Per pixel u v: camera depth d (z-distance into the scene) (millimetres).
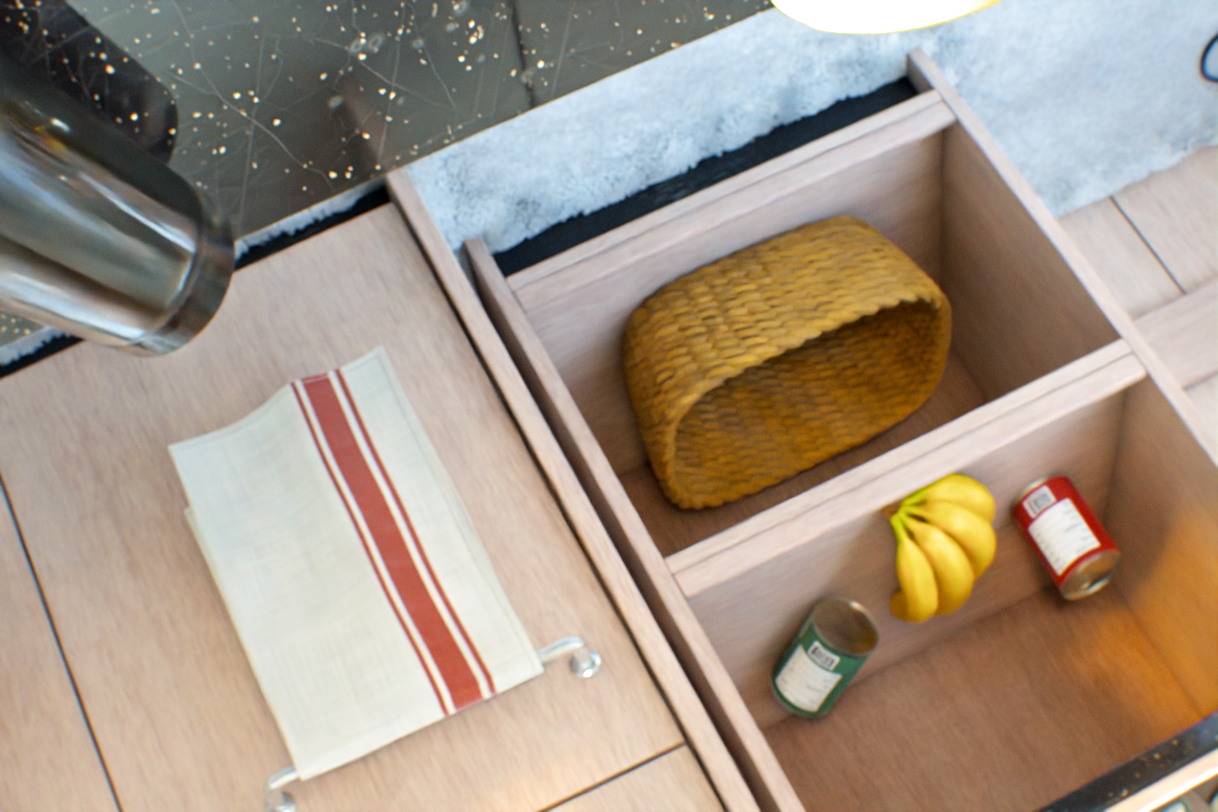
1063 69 2500
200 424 1971
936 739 2350
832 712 2382
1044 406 2066
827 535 2093
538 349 2168
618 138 2244
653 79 2196
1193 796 1928
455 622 1770
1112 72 2550
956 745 2343
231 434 1901
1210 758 1838
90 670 1842
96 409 1993
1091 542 2163
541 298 2202
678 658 2071
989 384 2546
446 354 1982
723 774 1712
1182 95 2658
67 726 1815
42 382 2018
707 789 1722
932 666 2398
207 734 1797
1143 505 2233
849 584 2197
